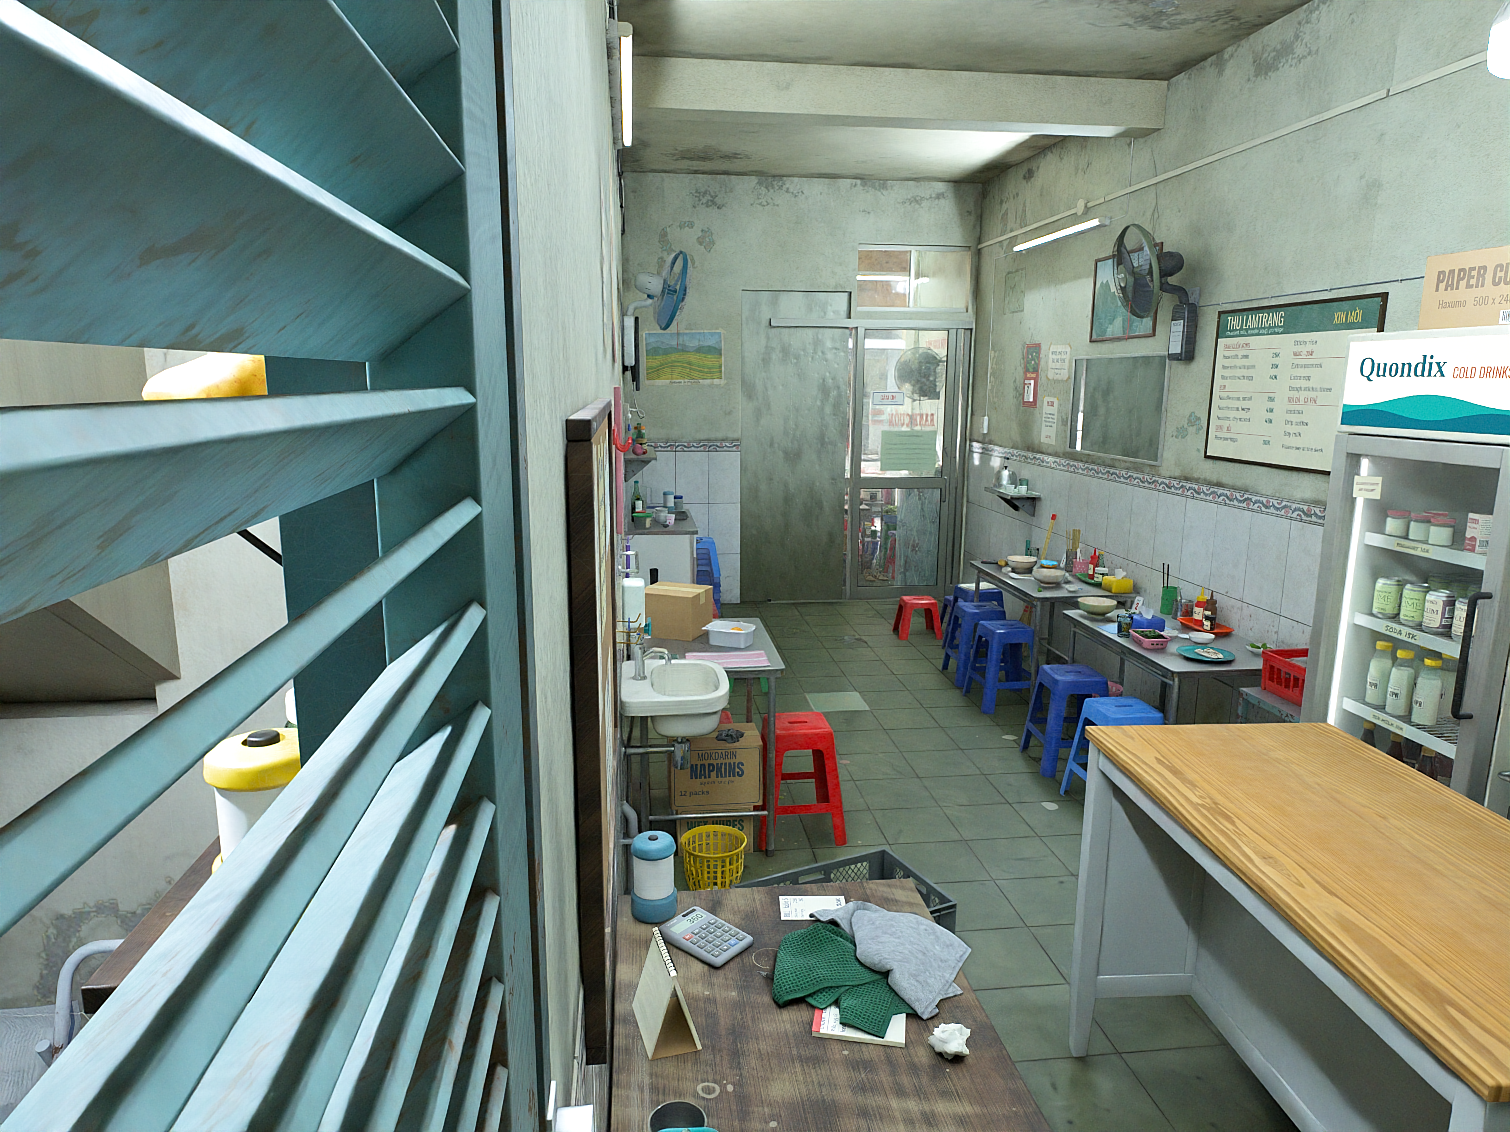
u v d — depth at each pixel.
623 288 7.024
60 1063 0.135
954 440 7.548
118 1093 0.102
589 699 0.705
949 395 7.478
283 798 0.217
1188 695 4.624
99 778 0.096
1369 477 2.662
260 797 0.648
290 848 0.157
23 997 1.991
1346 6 3.538
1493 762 2.341
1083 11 3.836
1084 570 5.420
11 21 0.080
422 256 0.243
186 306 0.157
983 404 7.246
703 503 7.406
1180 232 4.625
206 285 0.155
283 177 0.144
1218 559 4.369
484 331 0.334
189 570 1.866
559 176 0.677
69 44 0.091
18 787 1.907
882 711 5.135
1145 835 2.397
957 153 6.246
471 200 0.311
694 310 7.115
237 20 0.153
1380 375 2.593
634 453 5.961
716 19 3.948
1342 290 3.581
